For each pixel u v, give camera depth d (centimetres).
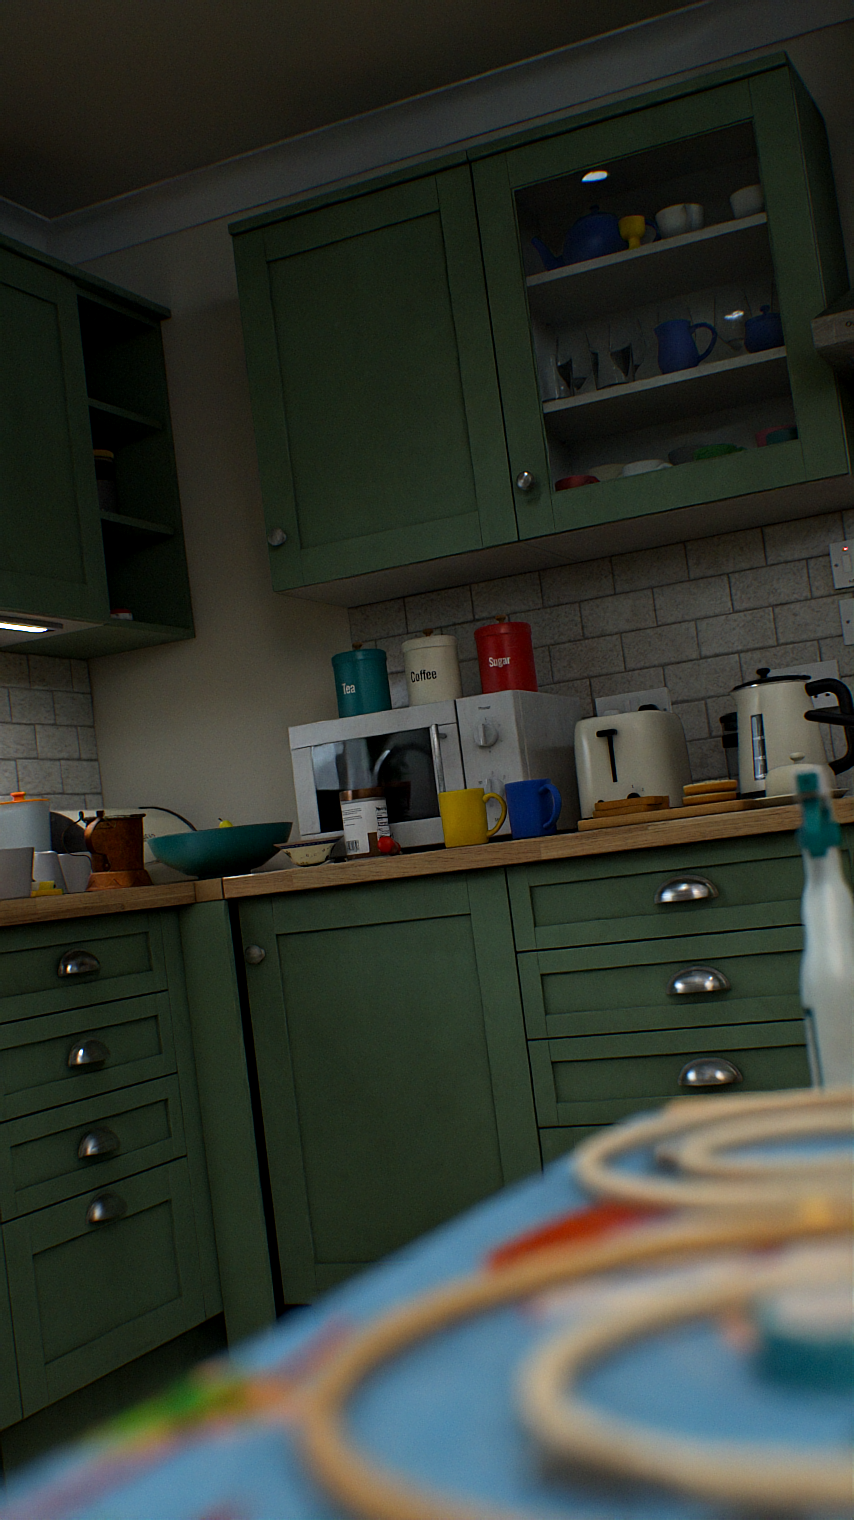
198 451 371.0
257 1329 290.6
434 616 345.8
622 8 314.2
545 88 335.1
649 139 294.4
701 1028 262.3
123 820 291.4
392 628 349.8
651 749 289.8
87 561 332.9
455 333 310.6
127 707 378.2
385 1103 286.2
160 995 289.9
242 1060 292.9
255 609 364.4
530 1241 54.6
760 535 317.4
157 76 318.7
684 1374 38.9
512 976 275.8
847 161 311.6
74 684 376.4
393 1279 51.6
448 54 324.3
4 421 316.0
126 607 375.2
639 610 327.3
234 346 367.4
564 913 272.9
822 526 312.4
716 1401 36.7
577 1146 270.7
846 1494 29.4
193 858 318.9
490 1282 46.4
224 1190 293.7
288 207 323.6
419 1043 283.6
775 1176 57.5
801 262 282.9
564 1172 65.8
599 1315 41.5
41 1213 253.4
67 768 369.7
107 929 278.7
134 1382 278.3
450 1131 281.0
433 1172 282.3
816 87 314.1
